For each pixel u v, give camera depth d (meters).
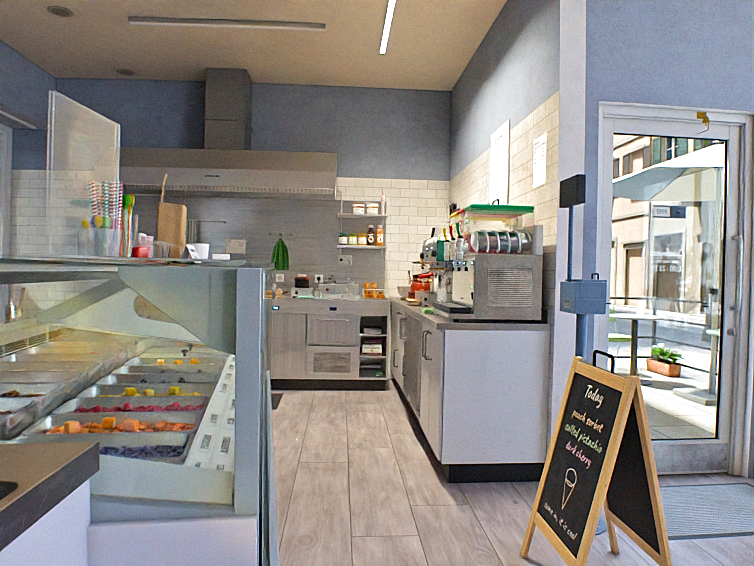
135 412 1.263
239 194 5.662
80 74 5.470
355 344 5.197
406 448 3.538
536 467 2.989
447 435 2.948
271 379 5.200
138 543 0.716
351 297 5.315
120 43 4.703
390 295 5.869
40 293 5.600
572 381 2.152
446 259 3.410
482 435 2.963
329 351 5.160
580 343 2.459
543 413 2.985
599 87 2.915
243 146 5.331
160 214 2.041
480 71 4.614
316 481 2.941
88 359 1.840
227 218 5.719
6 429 1.063
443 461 2.950
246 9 4.074
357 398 4.926
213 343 0.766
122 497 0.742
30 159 5.562
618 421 1.749
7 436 1.066
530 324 2.969
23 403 1.196
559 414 2.178
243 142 5.330
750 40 2.975
